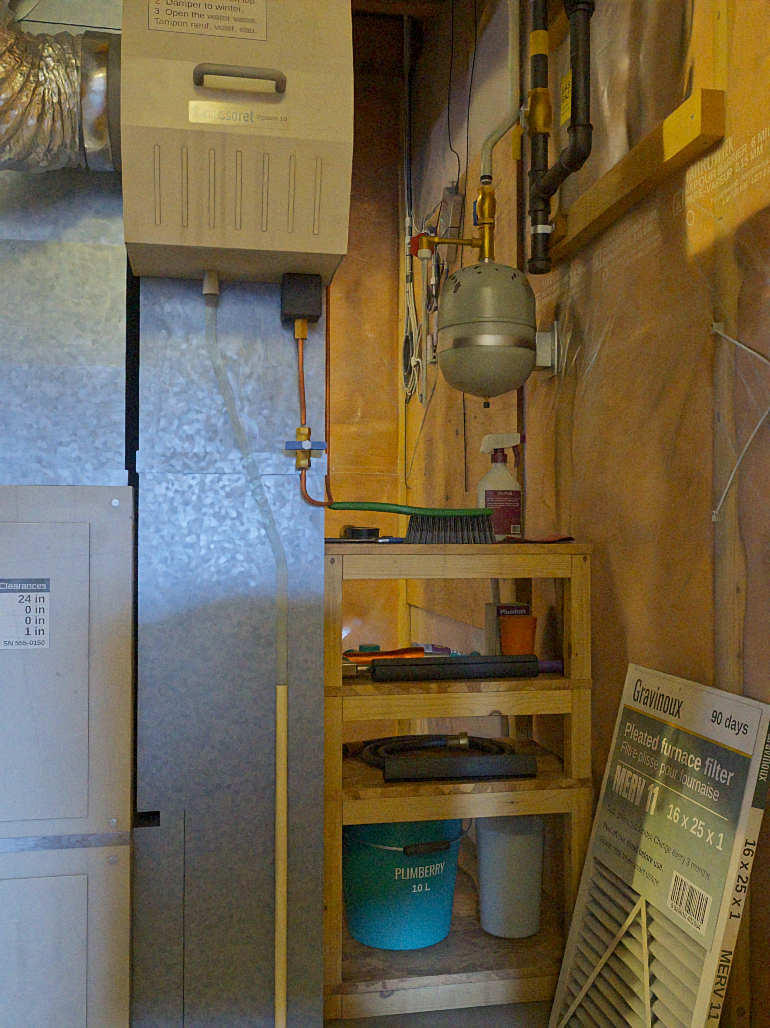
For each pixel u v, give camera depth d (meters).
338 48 1.076
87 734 1.153
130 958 1.177
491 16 2.317
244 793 1.233
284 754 1.221
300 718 1.247
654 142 1.414
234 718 1.231
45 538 1.147
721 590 1.295
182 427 1.225
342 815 1.589
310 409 1.257
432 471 2.892
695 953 1.187
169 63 1.033
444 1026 1.561
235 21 1.059
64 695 1.148
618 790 1.459
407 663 1.641
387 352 3.275
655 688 1.426
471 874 2.227
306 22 1.076
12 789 1.135
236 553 1.235
